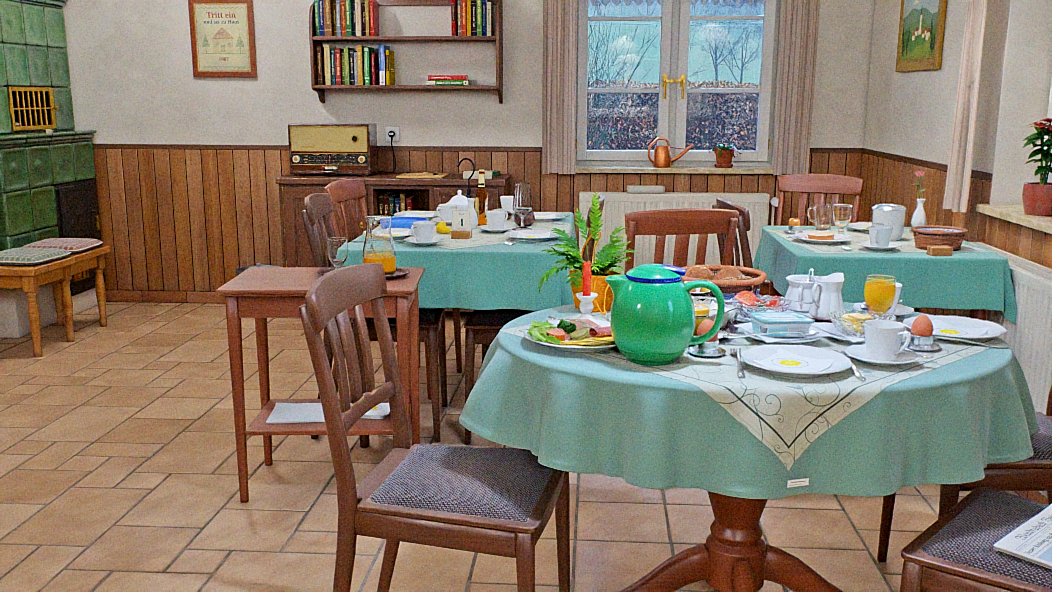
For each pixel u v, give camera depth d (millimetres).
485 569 2713
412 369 3398
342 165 5629
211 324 5590
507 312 3722
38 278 4879
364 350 2215
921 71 4685
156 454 3579
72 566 2737
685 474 1863
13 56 5357
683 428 1851
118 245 6116
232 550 2832
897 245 3439
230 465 3472
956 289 3295
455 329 4572
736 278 2408
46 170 5503
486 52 5718
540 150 5804
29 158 5334
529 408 2050
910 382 1864
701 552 2337
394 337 3638
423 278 3434
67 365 4749
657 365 1971
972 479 1887
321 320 1958
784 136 5607
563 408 1940
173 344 5144
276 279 3152
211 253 6083
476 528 1955
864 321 2002
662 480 1853
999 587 1728
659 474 1850
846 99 5627
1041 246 3386
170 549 2836
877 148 5388
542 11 5649
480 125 5807
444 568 2719
